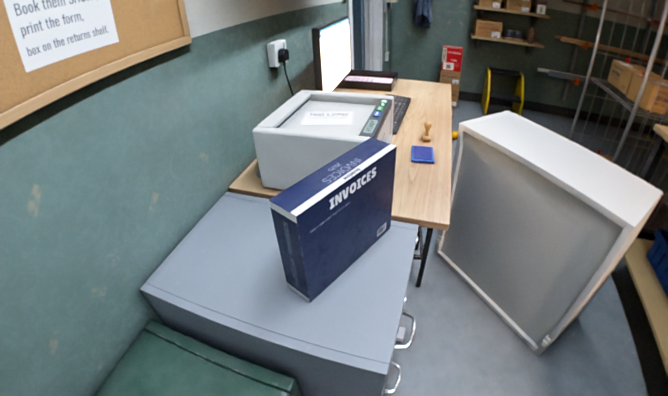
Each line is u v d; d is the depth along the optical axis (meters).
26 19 0.339
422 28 3.264
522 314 1.209
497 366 1.138
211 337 0.697
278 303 0.655
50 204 0.458
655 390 0.880
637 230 0.815
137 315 0.691
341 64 1.432
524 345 1.192
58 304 0.483
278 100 1.234
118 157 0.593
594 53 1.572
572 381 1.017
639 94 1.112
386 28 3.097
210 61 0.813
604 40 2.561
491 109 3.345
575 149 1.041
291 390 0.595
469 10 2.966
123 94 0.574
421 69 3.555
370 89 1.695
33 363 0.425
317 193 0.555
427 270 1.598
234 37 0.888
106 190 0.576
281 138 0.847
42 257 0.449
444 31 3.200
